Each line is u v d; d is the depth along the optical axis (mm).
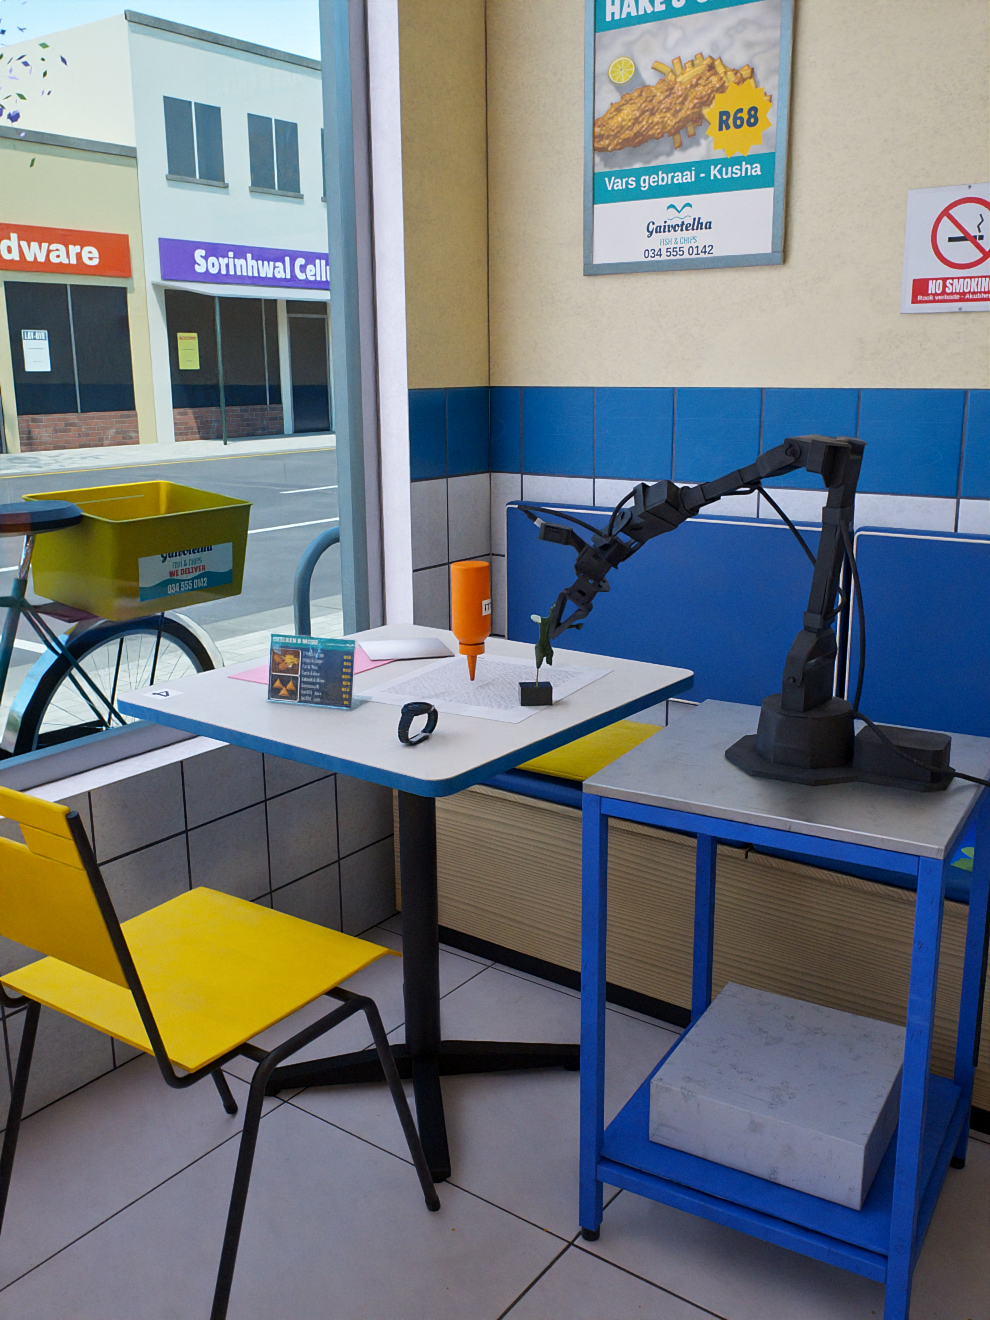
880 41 2196
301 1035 1540
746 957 2203
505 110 2691
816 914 2101
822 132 2289
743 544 2486
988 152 2125
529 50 2626
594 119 2554
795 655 1625
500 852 2510
